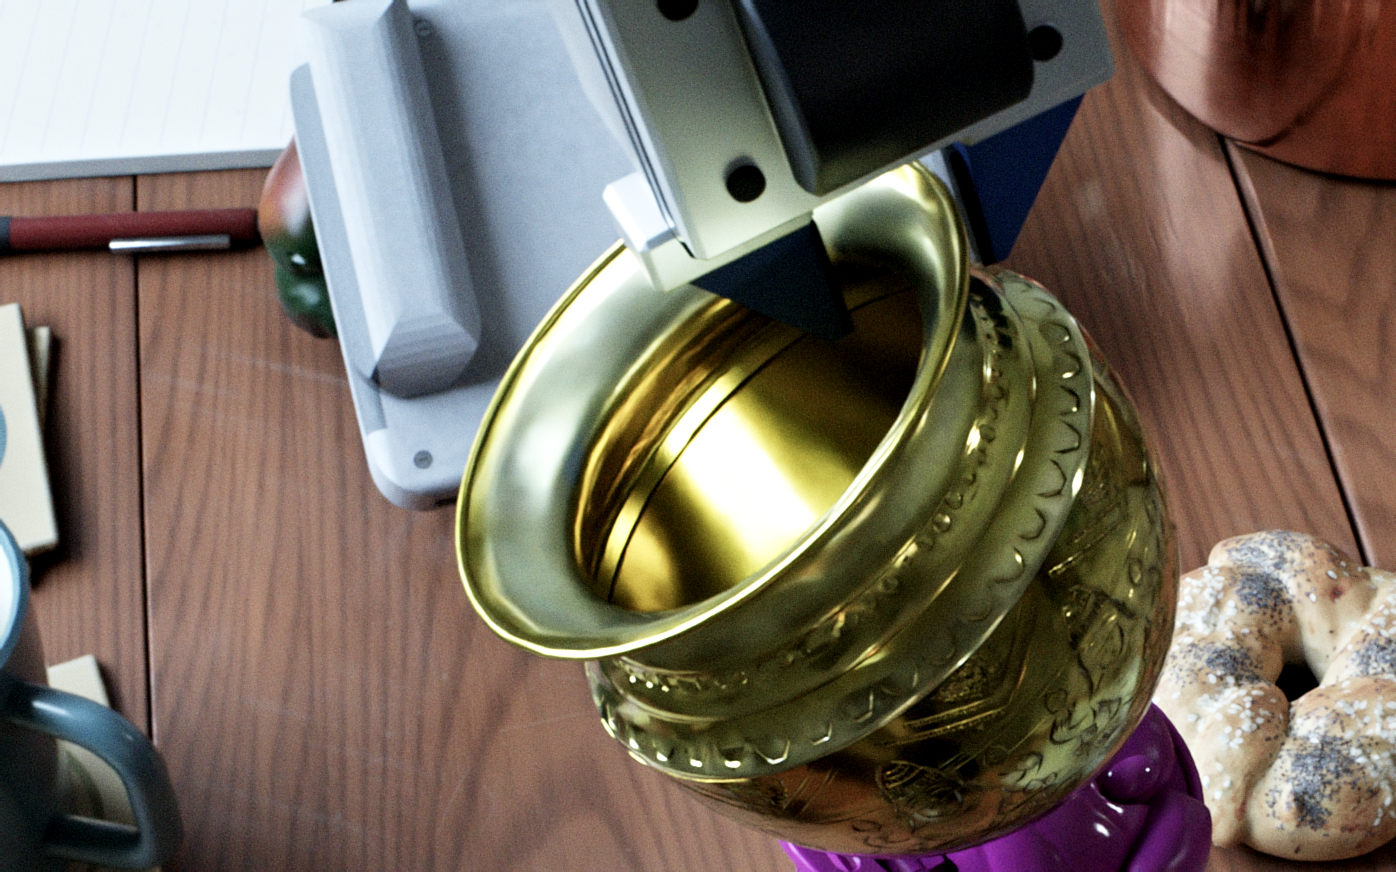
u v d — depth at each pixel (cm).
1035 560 51.2
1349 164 91.2
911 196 52.1
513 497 54.7
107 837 74.7
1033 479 51.5
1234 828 77.6
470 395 80.6
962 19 45.7
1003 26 46.0
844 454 60.5
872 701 51.4
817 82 45.4
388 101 78.8
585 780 80.1
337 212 78.8
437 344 79.1
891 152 47.1
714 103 47.2
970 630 51.1
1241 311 89.2
